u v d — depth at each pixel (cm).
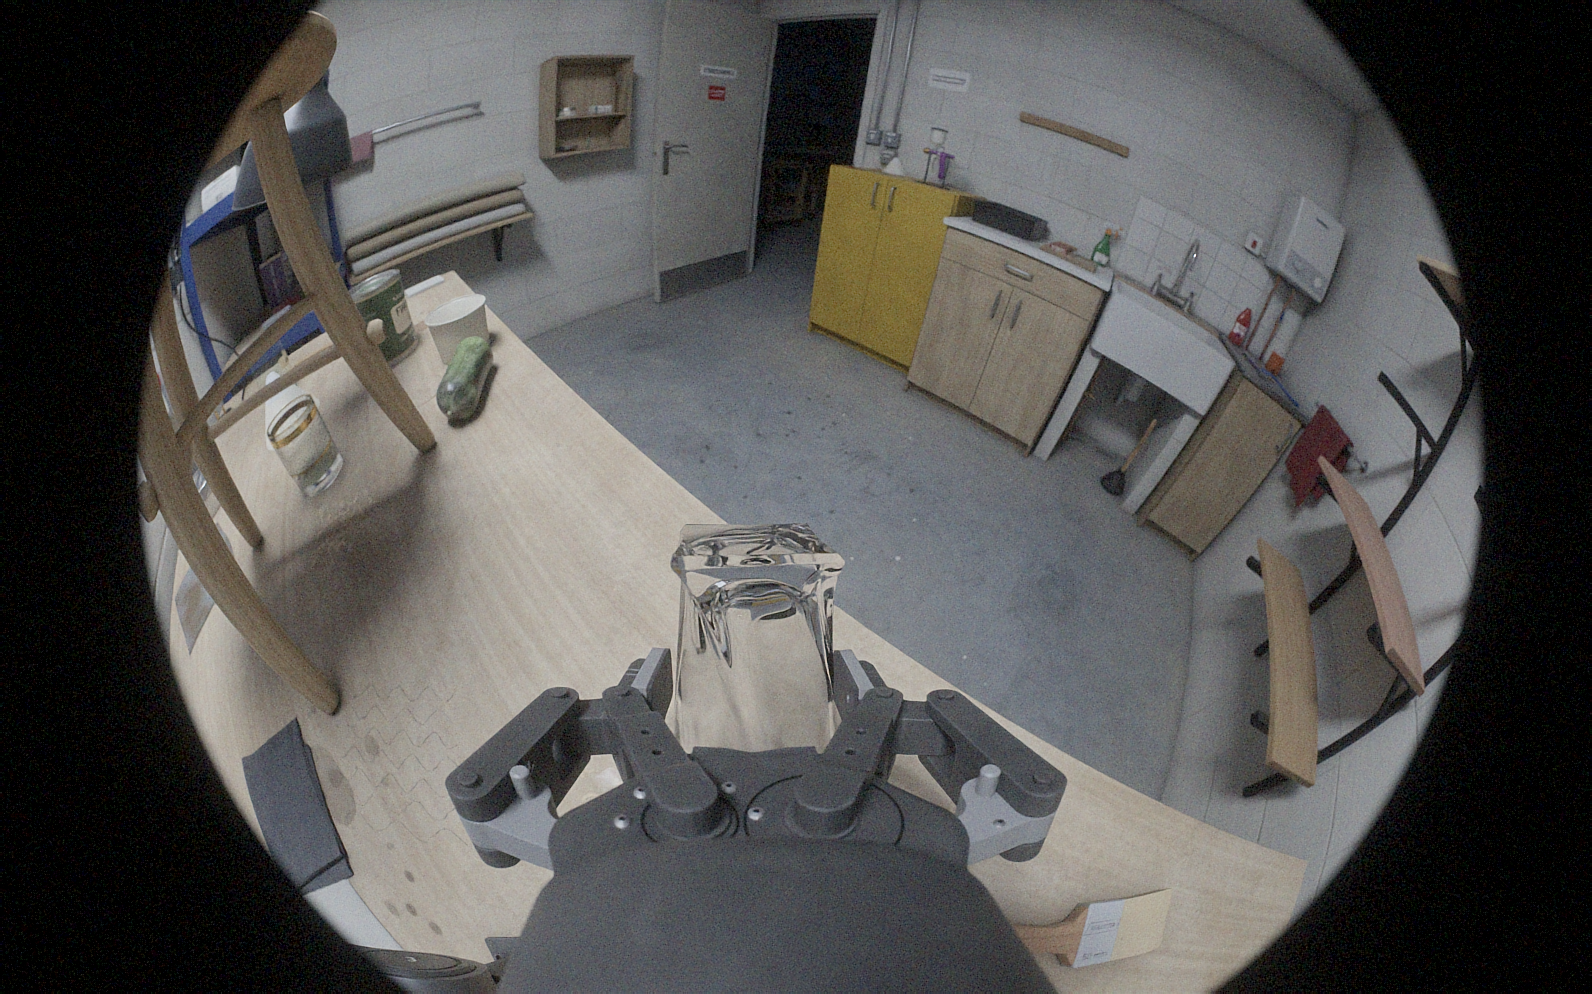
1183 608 129.0
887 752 9.6
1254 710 60.5
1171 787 72.8
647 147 207.4
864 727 9.4
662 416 178.2
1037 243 157.8
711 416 182.1
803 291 305.4
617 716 9.6
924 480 168.8
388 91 72.0
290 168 8.6
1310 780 22.7
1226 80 71.7
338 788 9.7
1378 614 20.5
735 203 268.1
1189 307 139.7
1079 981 7.7
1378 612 20.7
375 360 24.6
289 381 17.8
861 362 233.4
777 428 181.5
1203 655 103.0
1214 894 9.1
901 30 154.3
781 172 702.8
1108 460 198.6
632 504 34.2
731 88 204.0
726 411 186.0
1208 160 103.5
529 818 5.5
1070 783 20.0
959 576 135.7
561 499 33.3
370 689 16.5
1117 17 87.2
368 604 21.1
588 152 181.2
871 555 138.7
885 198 180.0
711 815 6.0
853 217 195.5
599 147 174.6
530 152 155.1
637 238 243.0
